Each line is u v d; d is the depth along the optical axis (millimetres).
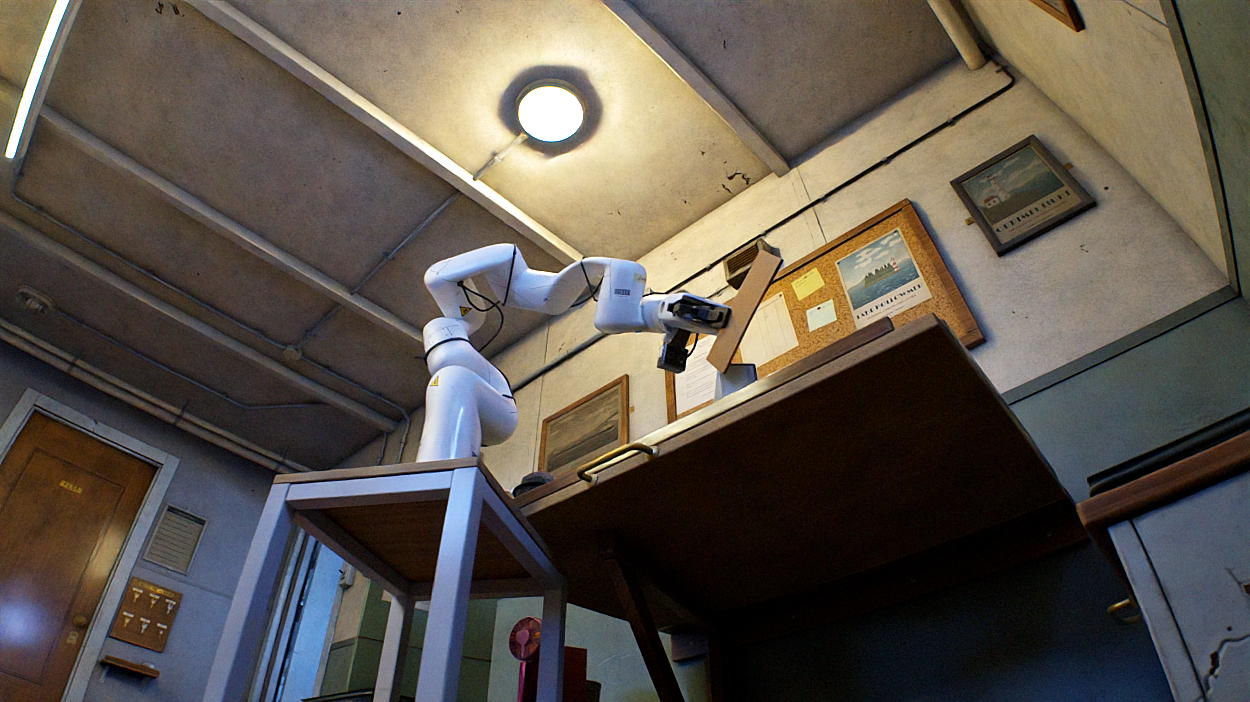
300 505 799
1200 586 336
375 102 2011
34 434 2801
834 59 1902
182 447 3373
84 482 2900
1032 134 1488
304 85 1948
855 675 1142
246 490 3549
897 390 751
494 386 1213
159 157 2119
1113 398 1071
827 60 1906
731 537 1050
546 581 975
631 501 951
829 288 1733
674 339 1083
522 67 1936
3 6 1603
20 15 1638
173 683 2720
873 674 1119
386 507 853
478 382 1093
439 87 1980
